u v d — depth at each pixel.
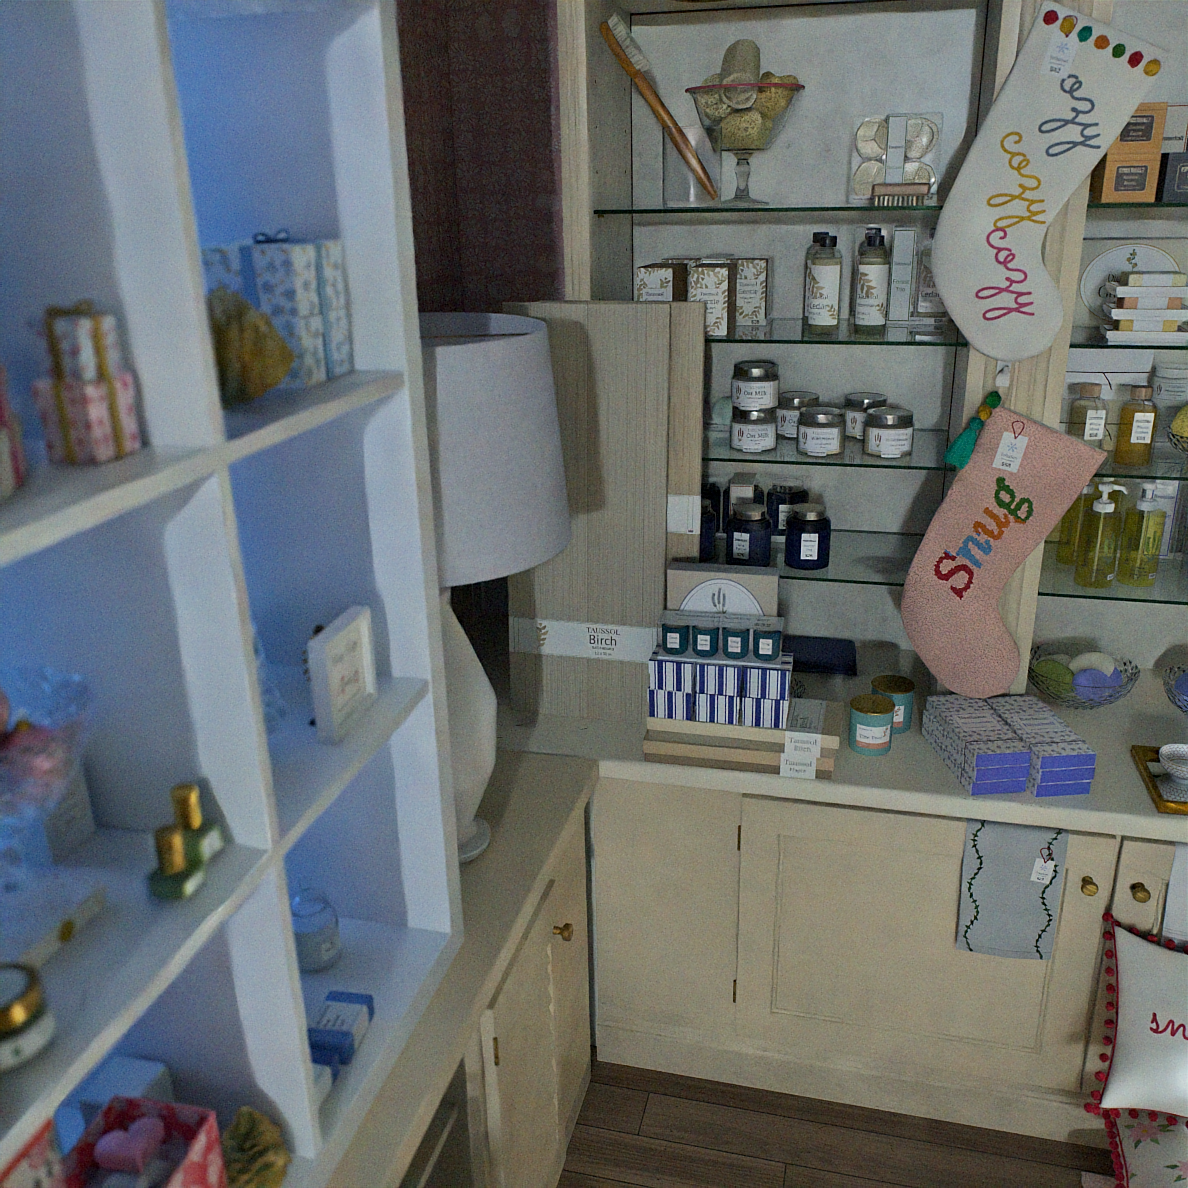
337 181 1.155
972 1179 2.000
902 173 1.957
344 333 1.189
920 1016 2.061
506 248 2.351
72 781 0.999
